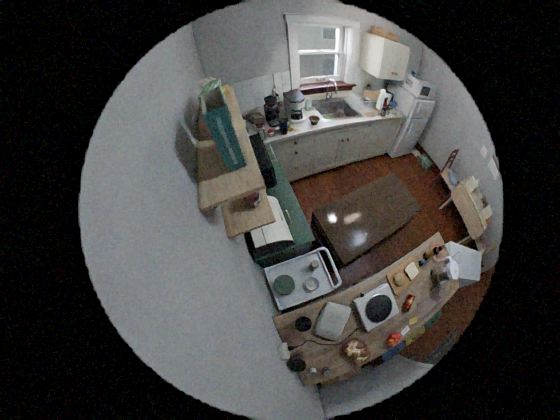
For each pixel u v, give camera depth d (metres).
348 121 1.746
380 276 1.034
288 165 2.077
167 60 0.361
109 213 0.146
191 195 0.506
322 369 0.767
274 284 1.214
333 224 1.721
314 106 1.932
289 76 1.592
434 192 2.322
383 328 0.864
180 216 0.392
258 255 1.203
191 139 0.628
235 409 0.133
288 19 0.918
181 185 0.446
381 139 2.214
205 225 0.553
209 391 0.143
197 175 0.602
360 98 2.016
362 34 1.154
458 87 1.018
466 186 1.505
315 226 2.021
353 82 1.825
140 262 0.192
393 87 1.813
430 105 1.647
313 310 0.973
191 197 0.502
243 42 1.074
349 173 2.534
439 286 0.915
